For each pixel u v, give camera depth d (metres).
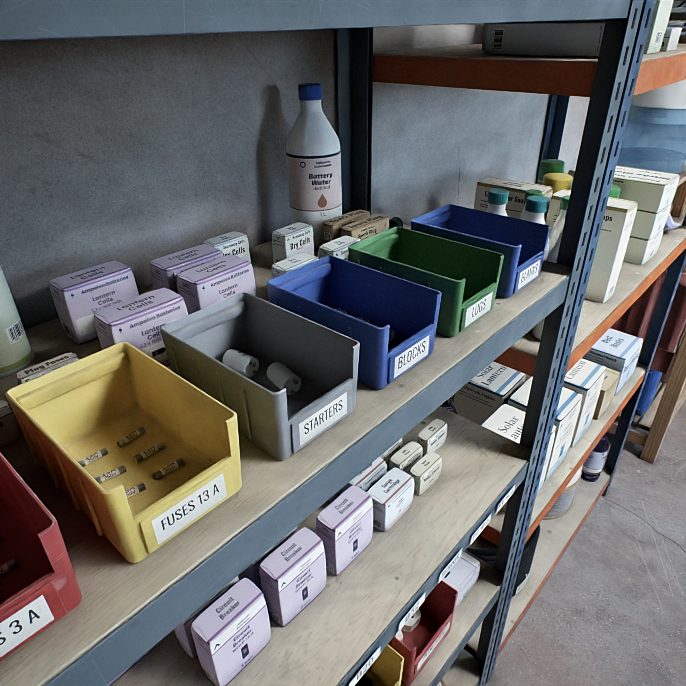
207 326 0.542
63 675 0.316
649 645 1.497
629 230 1.041
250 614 0.631
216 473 0.398
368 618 0.716
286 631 0.702
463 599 1.125
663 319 1.583
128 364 0.497
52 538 0.312
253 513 0.412
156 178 0.739
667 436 2.232
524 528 1.116
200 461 0.456
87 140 0.656
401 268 0.634
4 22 0.192
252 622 0.641
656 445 2.053
